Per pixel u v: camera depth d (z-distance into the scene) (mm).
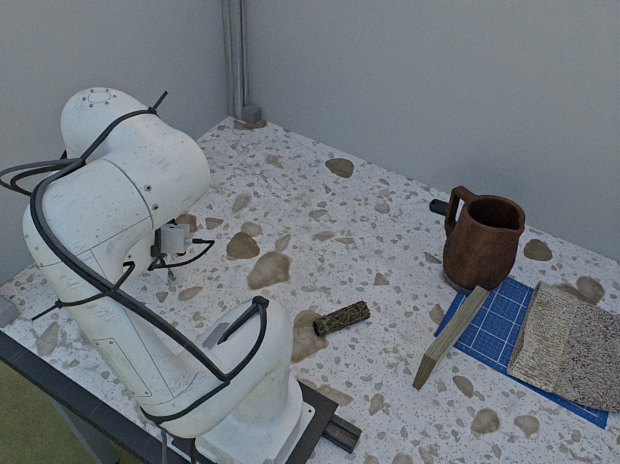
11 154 800
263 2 1091
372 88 1085
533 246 1055
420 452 737
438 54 961
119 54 909
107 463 1406
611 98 853
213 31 1117
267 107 1281
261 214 1066
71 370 790
